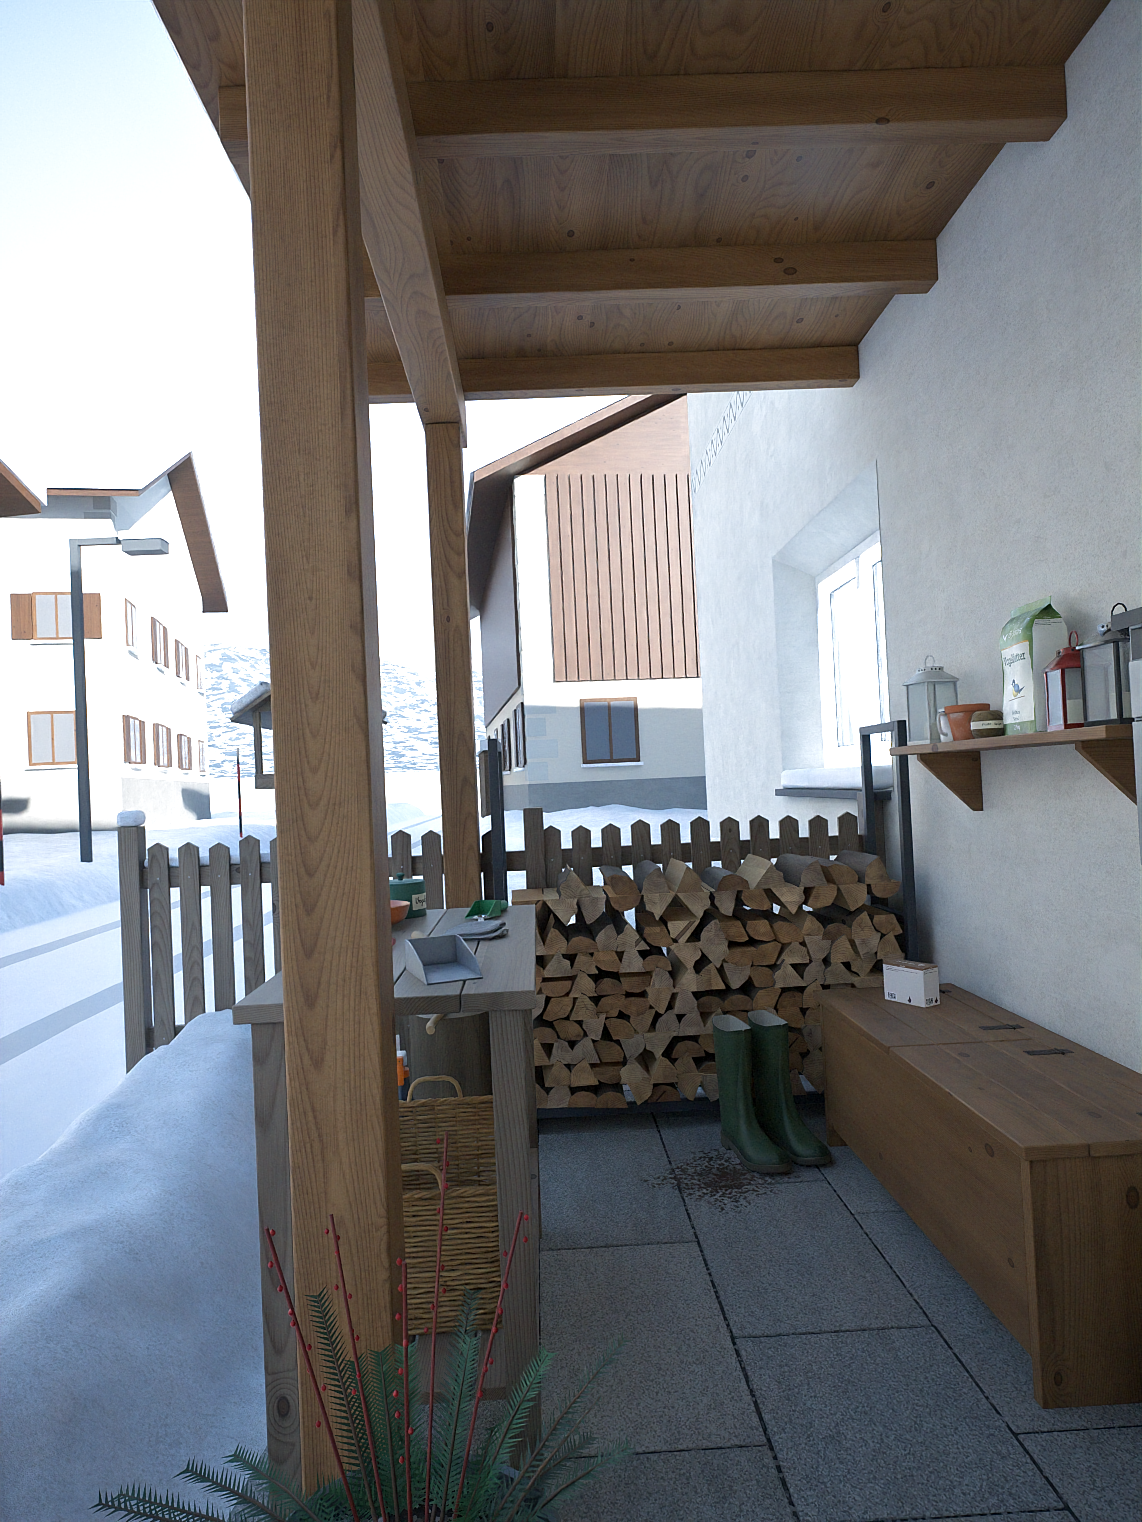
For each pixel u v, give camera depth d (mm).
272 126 1195
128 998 3272
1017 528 2389
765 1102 2822
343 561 1186
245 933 3298
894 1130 2255
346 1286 1168
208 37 1916
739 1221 2348
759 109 2077
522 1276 1401
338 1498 1087
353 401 1193
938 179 2489
